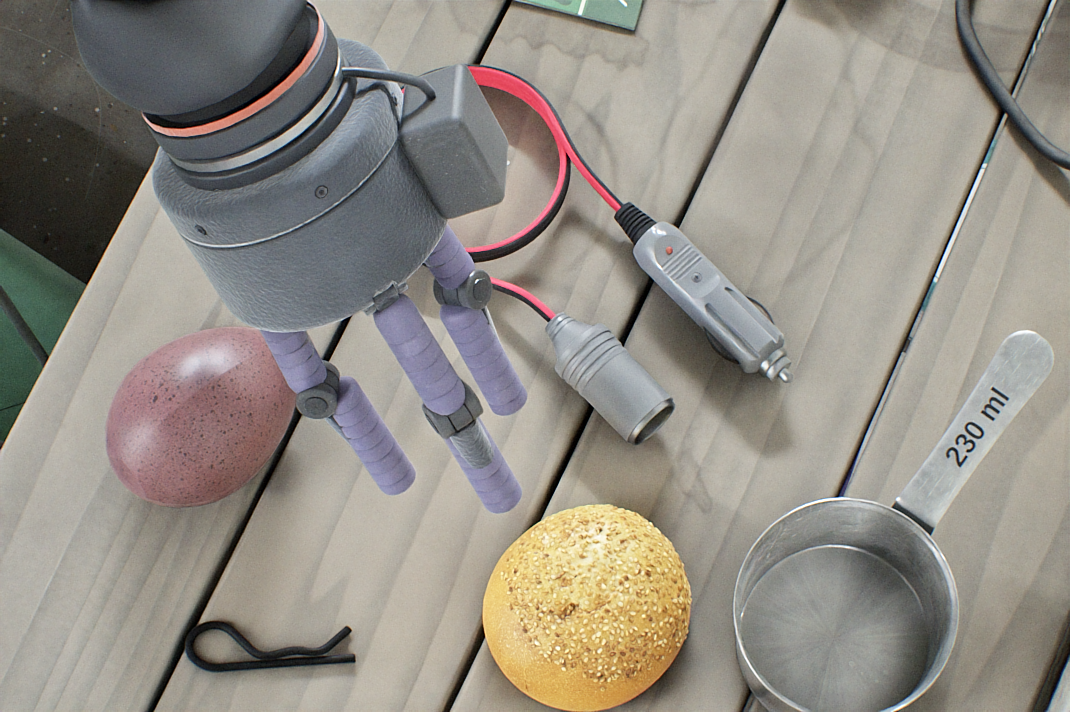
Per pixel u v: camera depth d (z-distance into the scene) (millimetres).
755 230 1053
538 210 1058
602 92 1072
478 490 916
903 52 1075
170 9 795
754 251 1051
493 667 1004
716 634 1006
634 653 974
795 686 997
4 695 1005
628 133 1067
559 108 1071
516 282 1049
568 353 1015
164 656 1008
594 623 972
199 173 838
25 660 1008
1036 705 1058
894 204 1055
